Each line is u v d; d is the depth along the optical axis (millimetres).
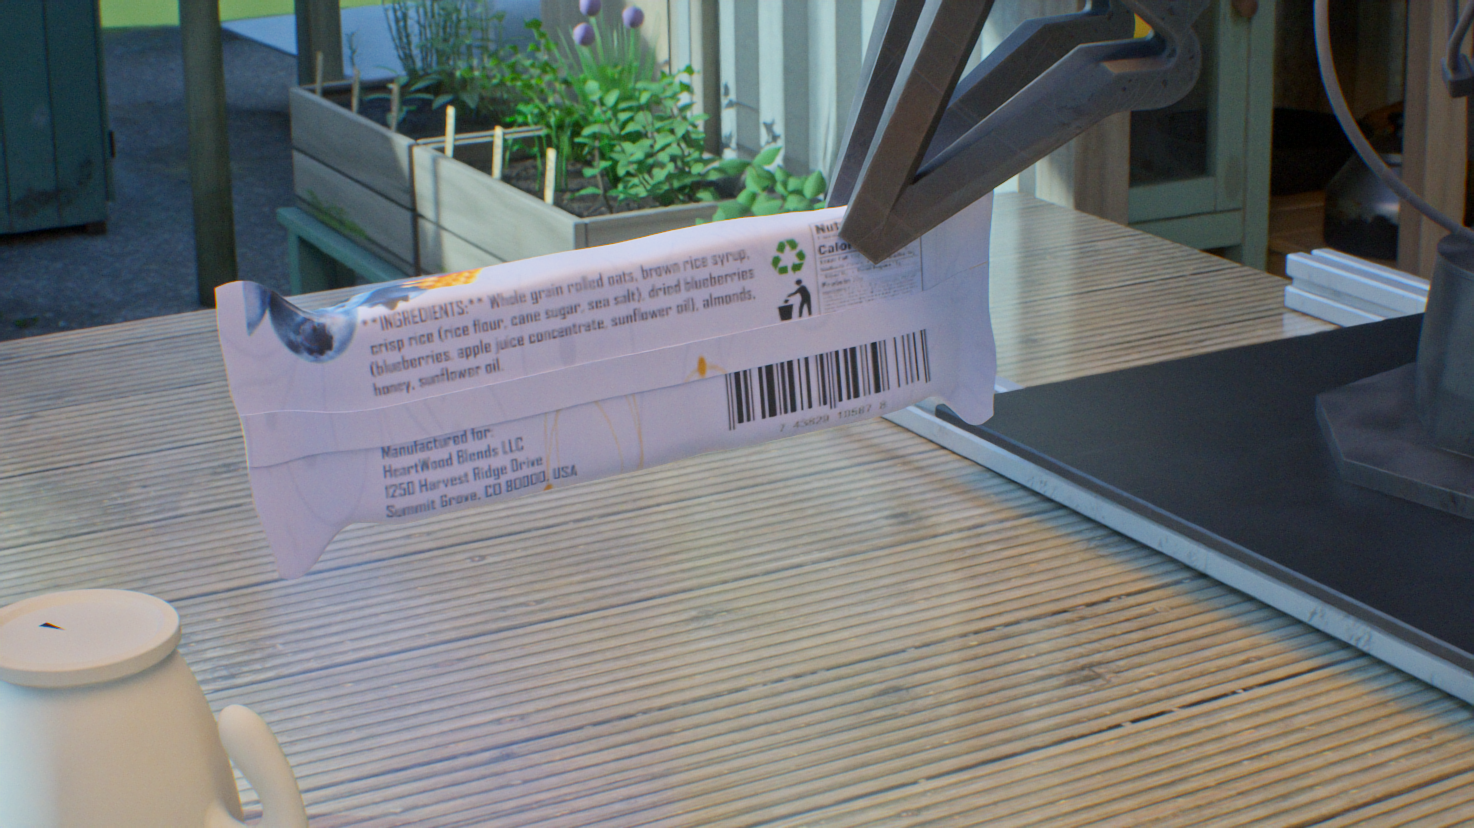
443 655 908
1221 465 987
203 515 1054
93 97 5159
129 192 5655
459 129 3319
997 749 826
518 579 980
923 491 1072
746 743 834
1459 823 765
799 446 1132
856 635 922
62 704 698
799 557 999
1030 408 1061
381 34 6304
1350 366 1114
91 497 1077
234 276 4674
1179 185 3048
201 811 721
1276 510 936
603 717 855
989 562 990
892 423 1162
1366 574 872
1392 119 3096
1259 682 874
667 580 977
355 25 6464
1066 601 950
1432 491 934
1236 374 1105
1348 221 3093
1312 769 806
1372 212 3065
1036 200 1599
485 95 3212
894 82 513
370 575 985
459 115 3391
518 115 3070
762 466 1106
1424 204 846
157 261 5020
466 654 909
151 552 1012
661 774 812
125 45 7744
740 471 1100
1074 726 842
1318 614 913
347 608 952
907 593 960
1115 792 794
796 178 2513
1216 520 927
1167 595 954
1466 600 846
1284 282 1398
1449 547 895
